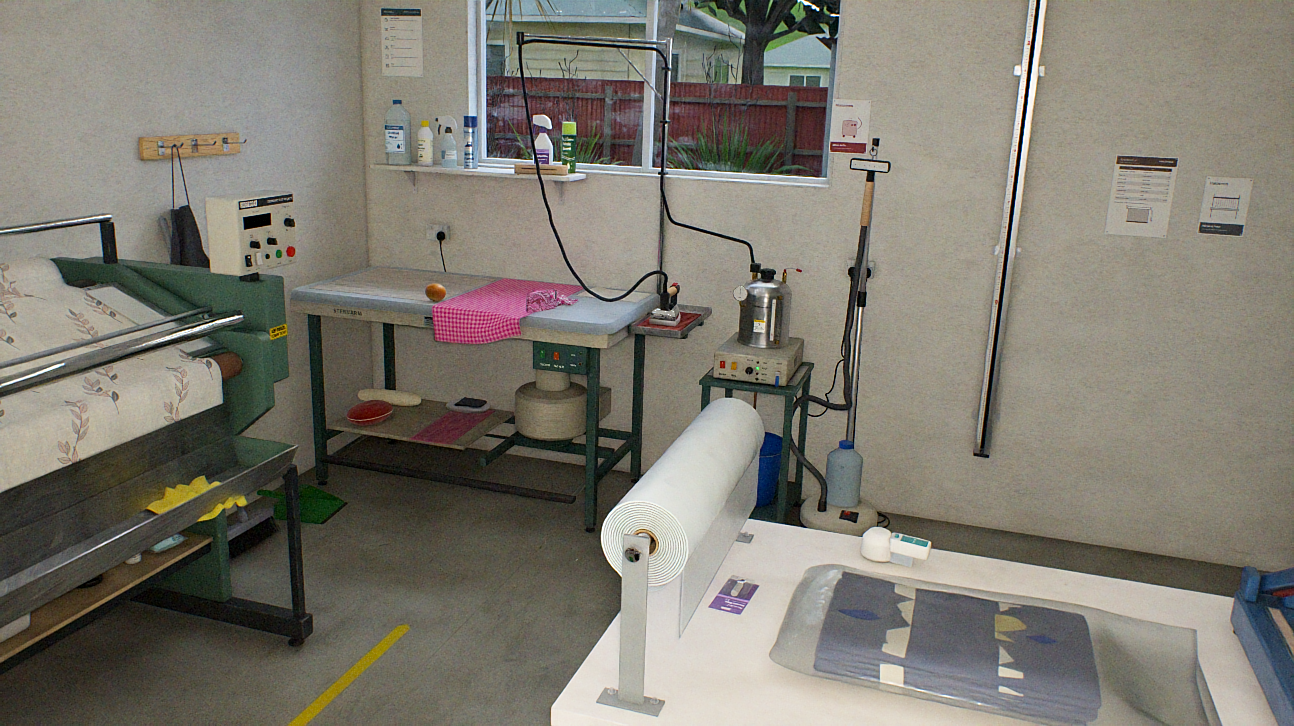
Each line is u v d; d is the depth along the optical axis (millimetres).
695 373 4614
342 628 3392
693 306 4389
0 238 3100
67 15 3236
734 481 1783
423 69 4685
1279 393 3881
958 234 4113
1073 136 3897
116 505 2732
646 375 4692
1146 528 4151
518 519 4277
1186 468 4049
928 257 4172
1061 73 3859
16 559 2449
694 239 4467
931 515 4422
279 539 4020
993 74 3934
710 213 4417
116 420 2591
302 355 4593
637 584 1500
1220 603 1931
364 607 3530
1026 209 4011
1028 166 3972
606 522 1545
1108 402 4083
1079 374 4093
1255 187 3746
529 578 3776
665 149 4380
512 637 3373
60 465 2443
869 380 4369
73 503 2612
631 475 4709
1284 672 1571
